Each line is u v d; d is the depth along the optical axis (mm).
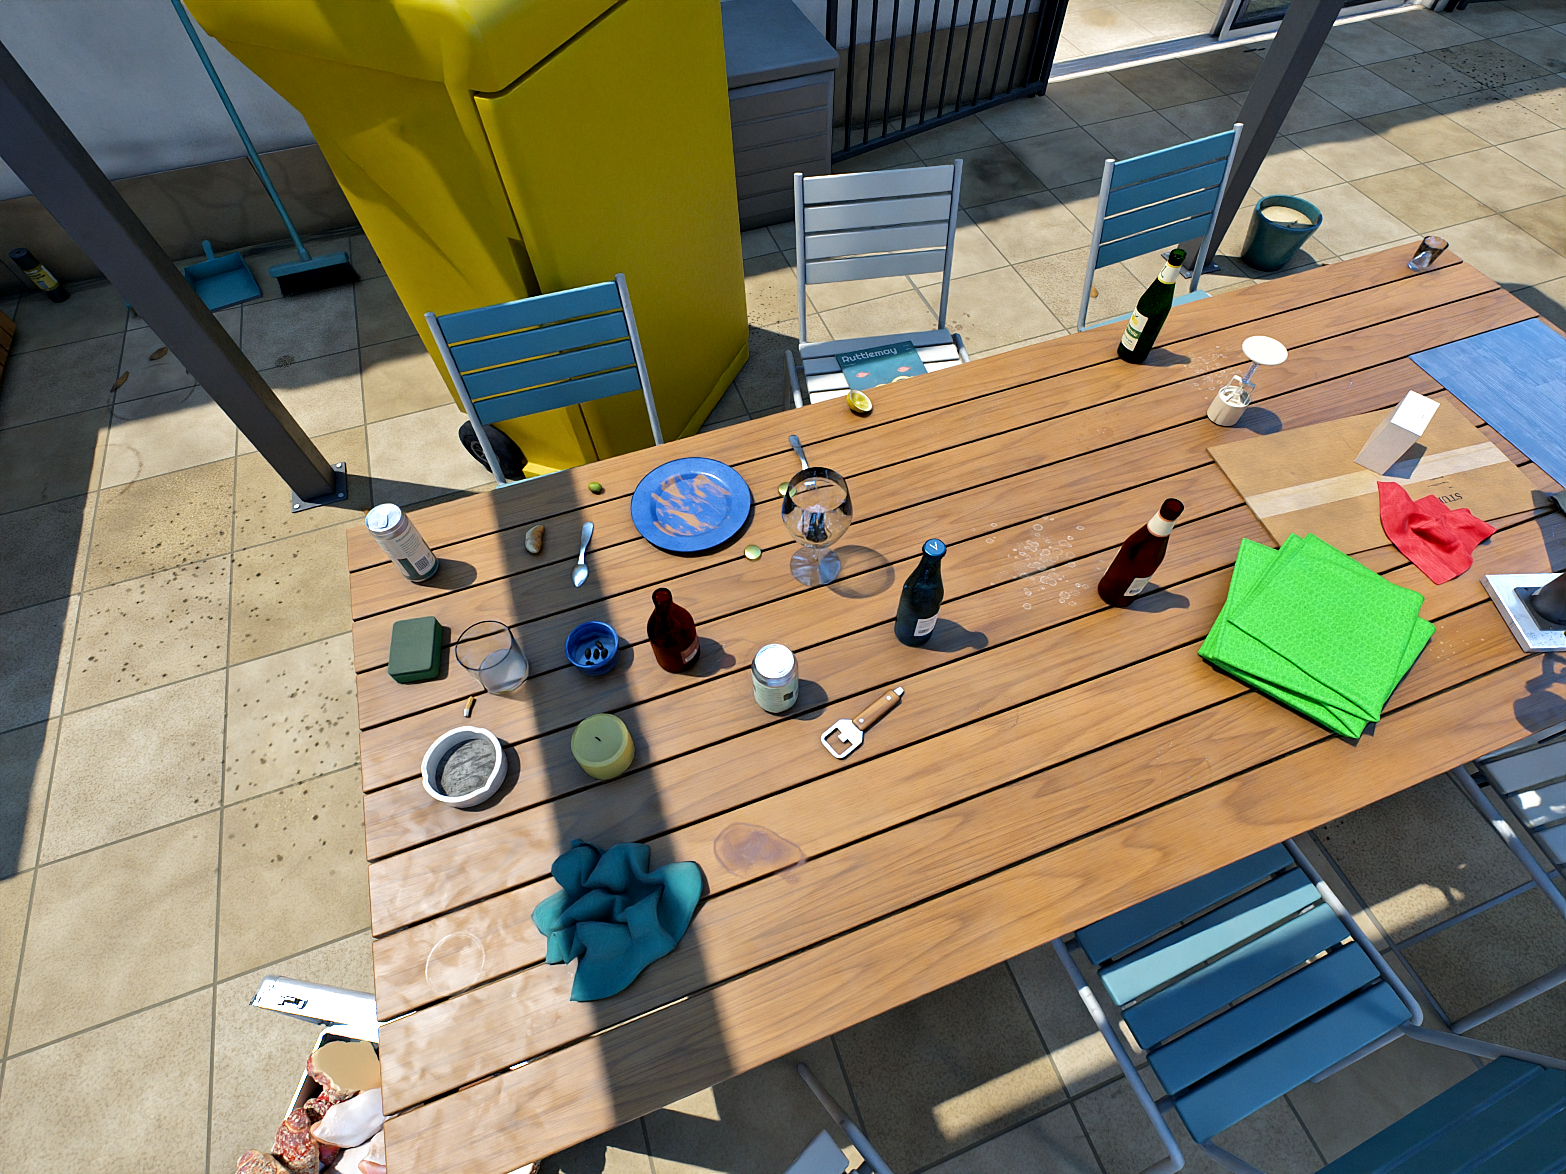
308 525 2266
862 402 1450
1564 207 3073
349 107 1442
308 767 1862
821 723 1113
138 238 1637
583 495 1350
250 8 1335
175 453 2428
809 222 1810
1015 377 1500
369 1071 1424
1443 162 3260
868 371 1940
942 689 1140
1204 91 3613
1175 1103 1111
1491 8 4061
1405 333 1558
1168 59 3790
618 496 1349
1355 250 2934
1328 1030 1155
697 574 1256
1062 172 3250
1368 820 1766
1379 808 1781
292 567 2184
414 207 1586
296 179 2898
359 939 1652
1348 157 3289
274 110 2711
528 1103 868
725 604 1224
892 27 2905
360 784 1838
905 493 1344
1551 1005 1561
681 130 1793
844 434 1422
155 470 2390
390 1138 851
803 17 2771
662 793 1059
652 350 2008
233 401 1975
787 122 2747
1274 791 1052
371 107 1419
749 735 1104
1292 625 1138
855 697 1135
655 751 1092
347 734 1906
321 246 3019
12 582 2166
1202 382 1487
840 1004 918
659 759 1086
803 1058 1525
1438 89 3599
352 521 2272
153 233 2877
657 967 942
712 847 1019
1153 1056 1140
